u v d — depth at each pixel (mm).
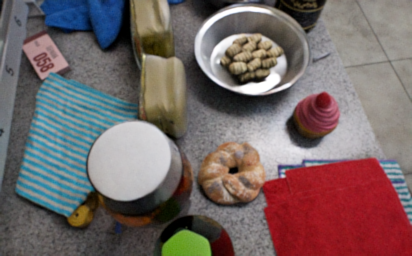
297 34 453
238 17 481
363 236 338
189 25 512
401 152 1364
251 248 353
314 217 350
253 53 445
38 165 381
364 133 420
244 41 459
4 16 365
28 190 367
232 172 394
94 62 476
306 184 374
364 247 333
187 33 503
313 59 472
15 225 364
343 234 339
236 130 422
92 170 213
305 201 360
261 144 412
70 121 423
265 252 351
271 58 435
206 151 408
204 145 412
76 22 499
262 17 479
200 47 444
